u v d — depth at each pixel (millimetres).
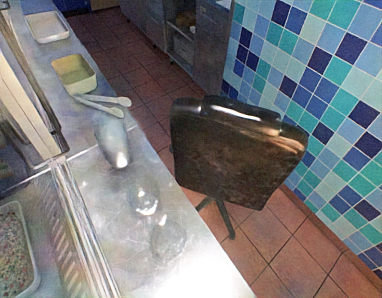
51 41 1074
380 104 995
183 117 703
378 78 964
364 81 1012
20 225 589
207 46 1958
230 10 1497
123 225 560
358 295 1354
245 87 1666
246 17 1414
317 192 1481
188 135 773
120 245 530
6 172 680
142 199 608
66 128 744
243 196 1047
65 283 525
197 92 2480
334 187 1357
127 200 603
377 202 1174
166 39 2568
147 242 539
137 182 640
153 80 2553
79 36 3042
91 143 713
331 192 1389
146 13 2580
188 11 2461
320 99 1217
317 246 1521
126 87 2433
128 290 475
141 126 2089
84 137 726
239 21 1473
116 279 486
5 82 448
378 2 871
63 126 748
